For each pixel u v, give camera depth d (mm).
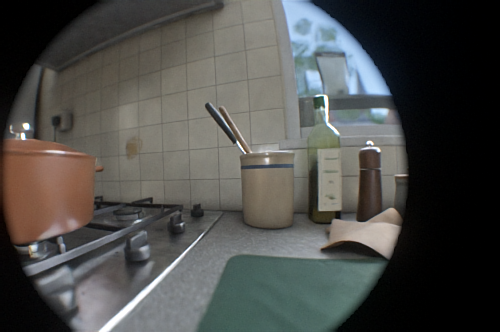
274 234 332
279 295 158
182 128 592
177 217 346
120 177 682
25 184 168
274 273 197
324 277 177
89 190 261
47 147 196
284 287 170
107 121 699
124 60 668
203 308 151
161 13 552
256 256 243
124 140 672
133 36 653
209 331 122
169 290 178
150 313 144
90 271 200
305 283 172
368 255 210
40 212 182
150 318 138
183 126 590
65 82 796
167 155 613
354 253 224
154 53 621
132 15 545
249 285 178
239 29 520
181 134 593
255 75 511
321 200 364
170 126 606
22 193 165
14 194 159
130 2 483
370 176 332
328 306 133
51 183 193
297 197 485
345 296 140
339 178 356
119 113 678
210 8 537
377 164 325
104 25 570
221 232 357
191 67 576
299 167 481
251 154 370
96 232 351
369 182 333
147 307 152
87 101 739
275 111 497
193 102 577
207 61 557
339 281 165
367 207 335
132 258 222
